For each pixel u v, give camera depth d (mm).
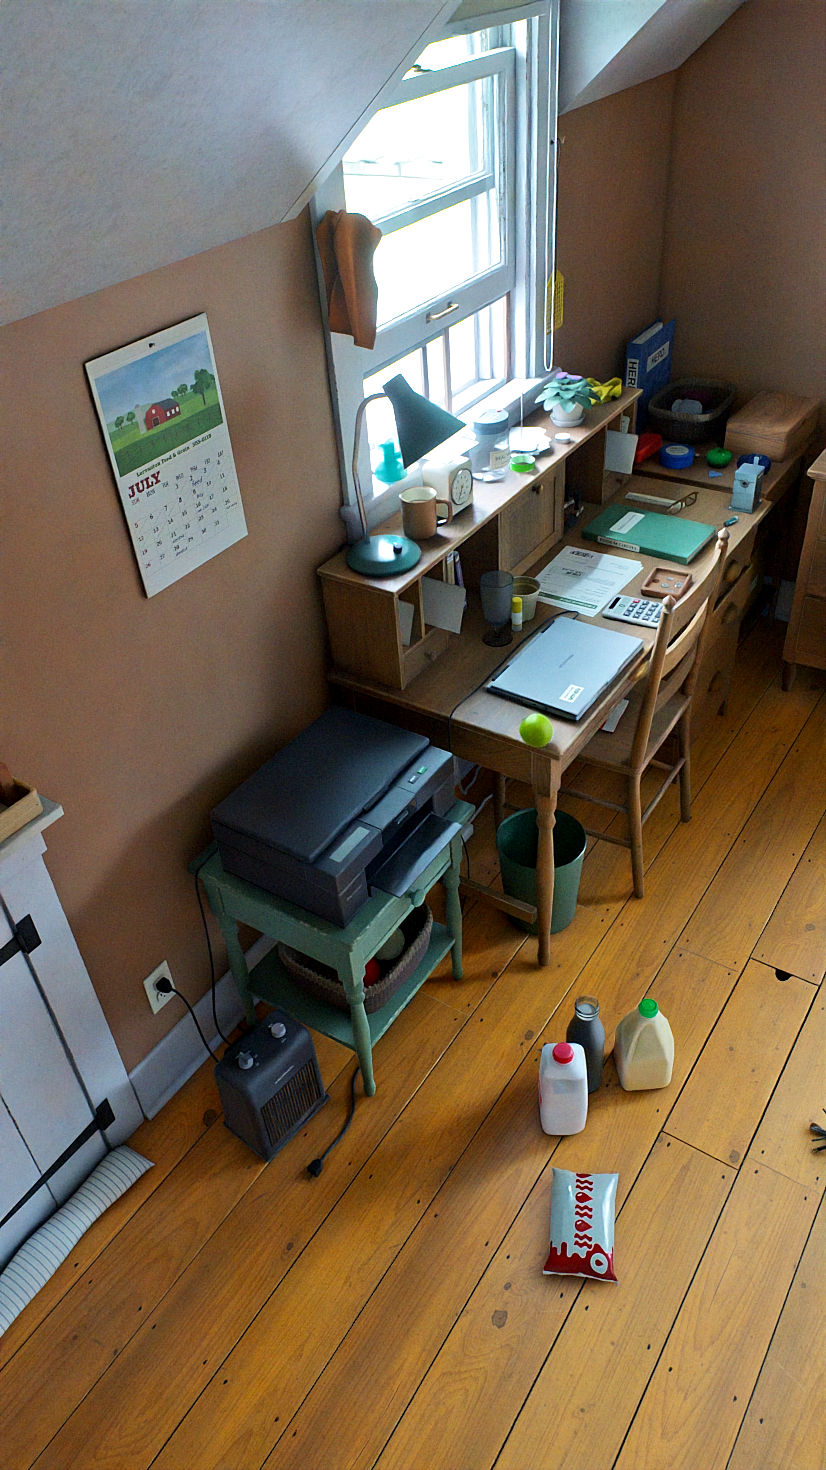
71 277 1562
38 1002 2016
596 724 2445
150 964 2299
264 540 2191
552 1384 1957
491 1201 2230
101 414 1736
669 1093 2402
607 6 2463
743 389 3532
